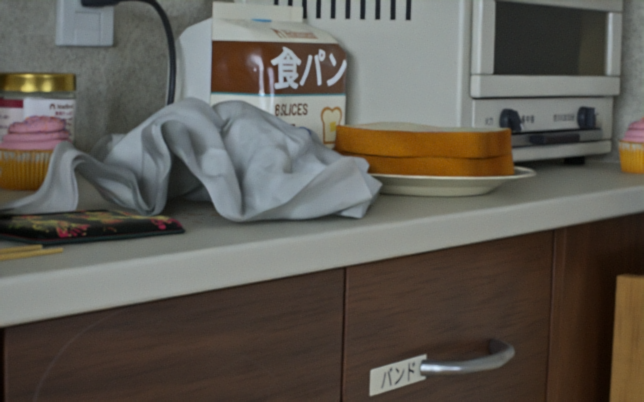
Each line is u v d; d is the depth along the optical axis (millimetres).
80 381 837
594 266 1381
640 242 1466
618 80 1665
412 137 1240
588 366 1388
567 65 1687
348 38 1465
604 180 1474
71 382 832
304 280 1007
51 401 819
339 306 1043
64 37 1401
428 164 1234
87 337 840
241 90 1348
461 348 1188
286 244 962
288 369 999
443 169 1230
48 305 792
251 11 1401
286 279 990
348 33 1464
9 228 898
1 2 1343
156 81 1525
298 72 1364
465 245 1181
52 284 794
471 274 1192
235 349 951
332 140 1413
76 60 1429
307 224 1038
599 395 1414
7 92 1359
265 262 946
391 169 1253
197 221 1028
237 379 955
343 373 1057
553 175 1516
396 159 1251
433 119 1421
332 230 1010
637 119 1728
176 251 885
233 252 919
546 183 1420
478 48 1406
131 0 1394
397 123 1350
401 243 1075
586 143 1639
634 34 1723
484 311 1214
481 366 1150
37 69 1388
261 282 969
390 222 1067
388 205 1179
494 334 1231
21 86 1270
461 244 1148
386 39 1443
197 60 1372
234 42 1349
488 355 1226
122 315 862
